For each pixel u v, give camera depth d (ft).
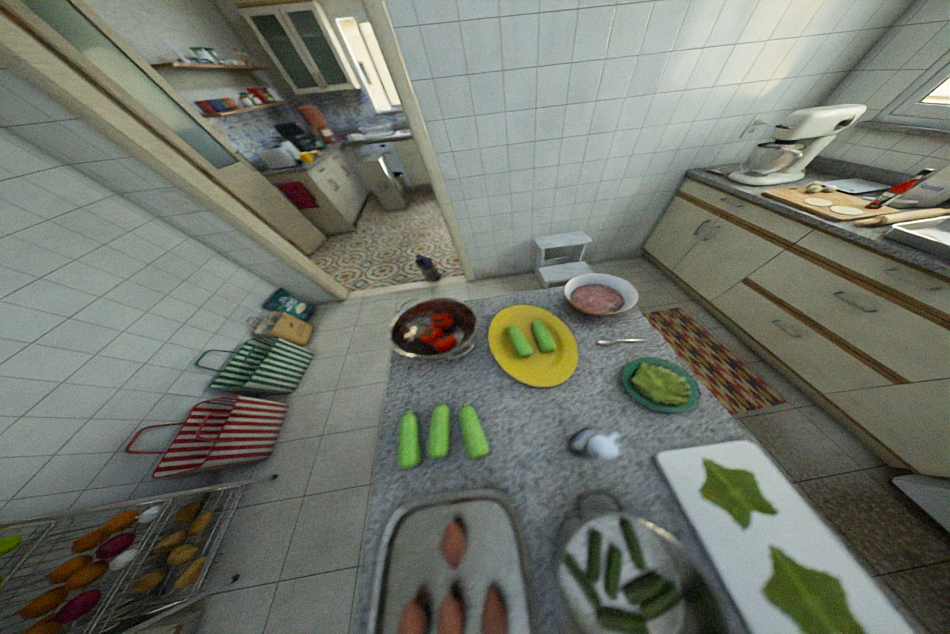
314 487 3.741
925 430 2.860
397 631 1.090
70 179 3.281
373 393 4.787
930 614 2.509
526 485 1.437
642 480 1.410
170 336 3.862
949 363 2.590
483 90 3.266
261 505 3.632
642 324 2.213
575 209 5.332
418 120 3.421
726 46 3.251
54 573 2.366
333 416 4.520
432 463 1.557
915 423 2.920
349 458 3.991
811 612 1.015
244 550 3.288
